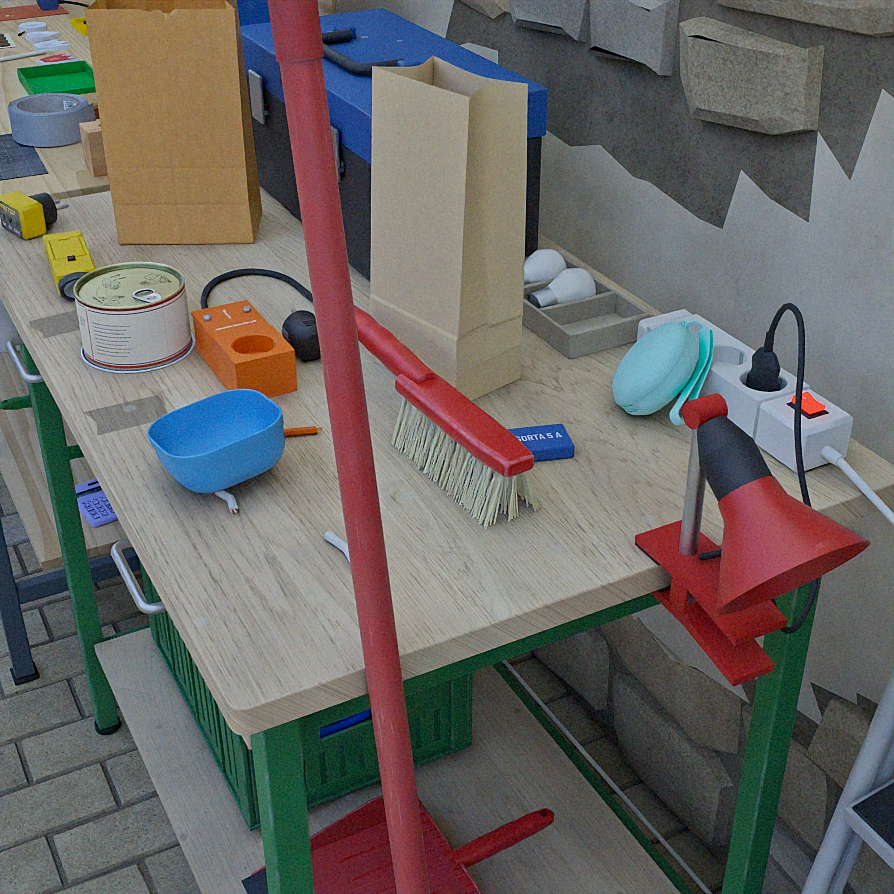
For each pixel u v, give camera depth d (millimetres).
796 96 1191
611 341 1226
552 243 1448
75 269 1331
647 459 1061
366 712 1659
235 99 1363
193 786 1585
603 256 1562
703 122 1346
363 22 1559
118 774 1838
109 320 1165
